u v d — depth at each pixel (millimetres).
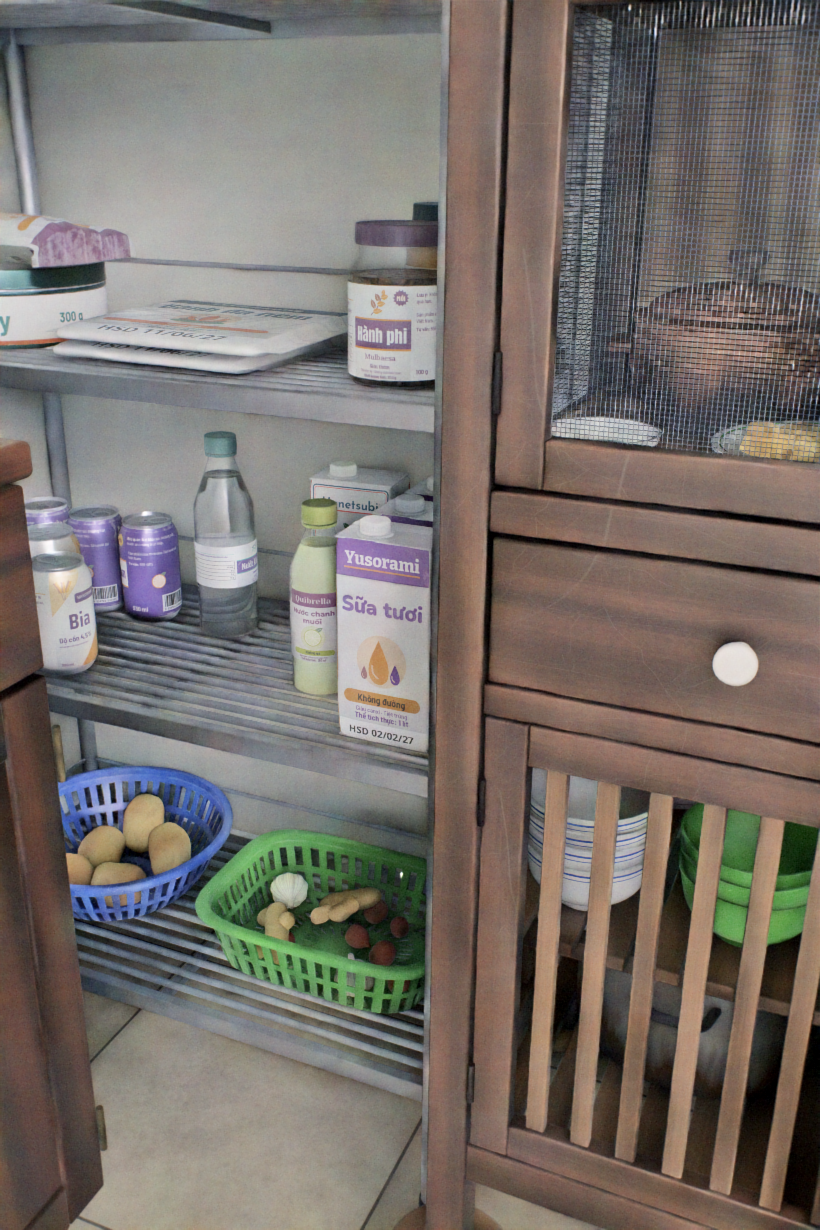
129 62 1302
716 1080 1068
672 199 1086
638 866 941
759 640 766
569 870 938
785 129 1030
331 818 1560
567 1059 1130
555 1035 1162
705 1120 1061
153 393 999
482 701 869
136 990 1279
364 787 1520
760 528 742
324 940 1351
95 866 1443
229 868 1352
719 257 1087
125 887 1309
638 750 831
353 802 1535
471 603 840
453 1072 1003
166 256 1368
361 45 1193
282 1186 1237
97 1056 1411
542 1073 975
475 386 782
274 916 1315
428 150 1203
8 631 882
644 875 870
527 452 788
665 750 827
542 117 711
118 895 1323
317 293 1307
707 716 799
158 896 1357
